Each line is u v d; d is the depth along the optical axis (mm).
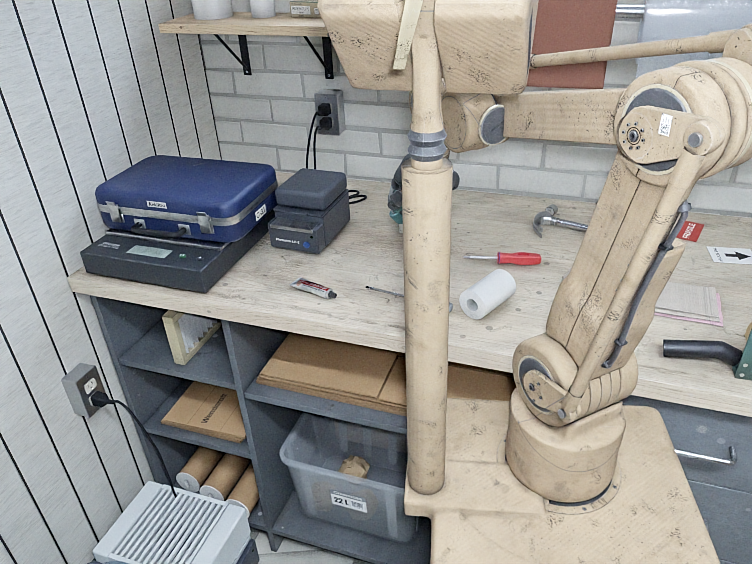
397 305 1249
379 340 1185
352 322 1206
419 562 1623
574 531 803
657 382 1026
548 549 784
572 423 768
